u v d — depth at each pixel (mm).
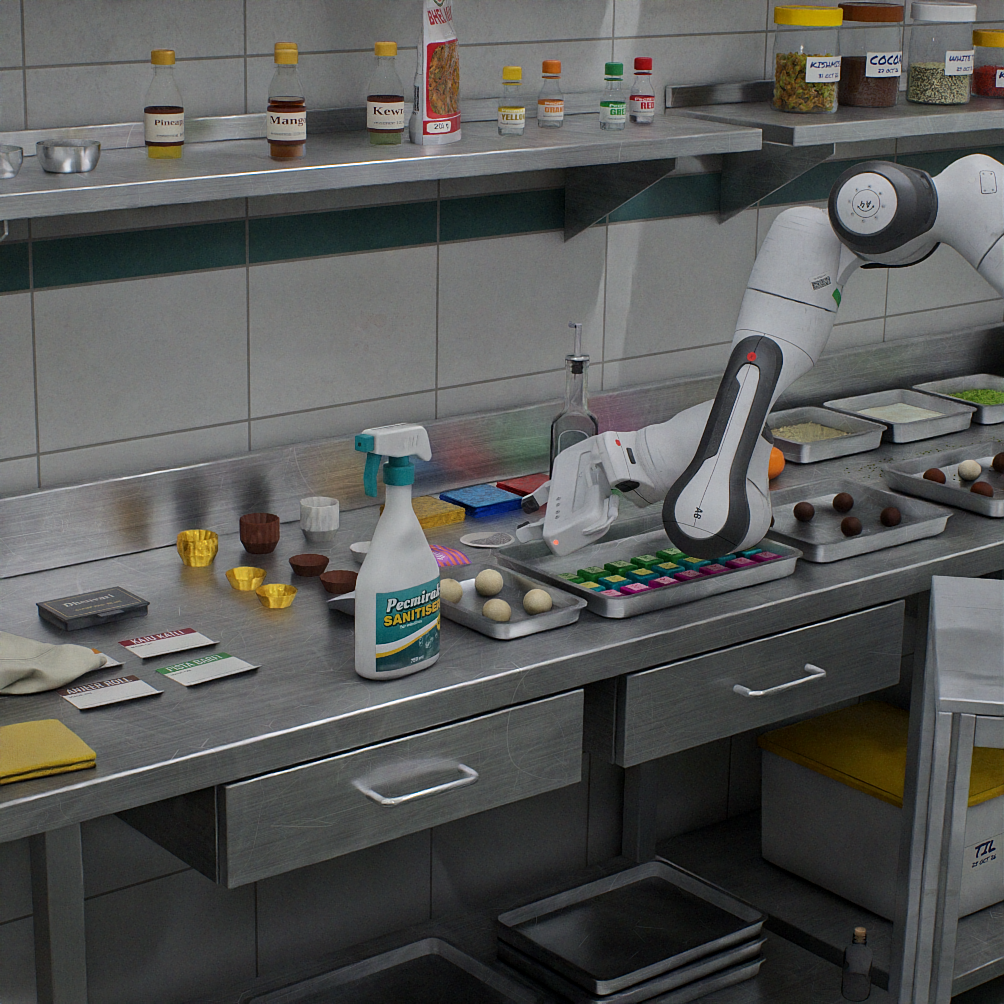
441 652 2479
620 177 3033
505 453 3145
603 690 2581
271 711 2301
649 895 3206
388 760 2349
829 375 3527
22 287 2645
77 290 2692
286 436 2933
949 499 3063
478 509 2974
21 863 2829
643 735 2581
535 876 3408
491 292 3091
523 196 3087
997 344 3771
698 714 2631
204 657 2446
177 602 2625
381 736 2333
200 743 2215
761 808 3456
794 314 2589
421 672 2418
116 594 2600
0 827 2070
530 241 3113
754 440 2559
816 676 2694
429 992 2922
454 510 2951
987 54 3620
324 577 2689
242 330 2852
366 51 2871
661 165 2966
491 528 2933
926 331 3682
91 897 2908
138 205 2421
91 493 2744
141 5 2656
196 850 2294
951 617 2662
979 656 2534
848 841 3311
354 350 2969
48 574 2716
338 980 2925
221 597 2645
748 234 3375
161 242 2749
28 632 2516
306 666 2429
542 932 3091
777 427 3422
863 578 2761
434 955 3013
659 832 3559
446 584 2611
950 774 2436
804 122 3060
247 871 2266
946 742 2419
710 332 3372
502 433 3133
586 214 3100
